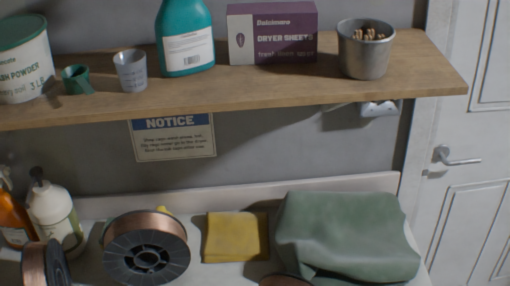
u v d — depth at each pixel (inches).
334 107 40.77
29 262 37.49
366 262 43.02
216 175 50.32
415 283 43.38
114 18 39.48
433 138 49.50
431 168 56.29
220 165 49.59
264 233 49.32
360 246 46.62
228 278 45.33
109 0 38.49
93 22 39.49
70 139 46.32
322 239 46.55
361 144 49.39
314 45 36.18
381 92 33.60
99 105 33.62
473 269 70.01
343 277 43.30
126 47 40.82
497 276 72.48
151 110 33.08
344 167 51.02
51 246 40.06
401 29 41.67
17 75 33.21
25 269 37.02
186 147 47.82
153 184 50.43
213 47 36.32
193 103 33.20
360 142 49.23
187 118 45.85
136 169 49.11
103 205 50.87
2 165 43.17
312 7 35.35
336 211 48.63
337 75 35.43
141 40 40.92
